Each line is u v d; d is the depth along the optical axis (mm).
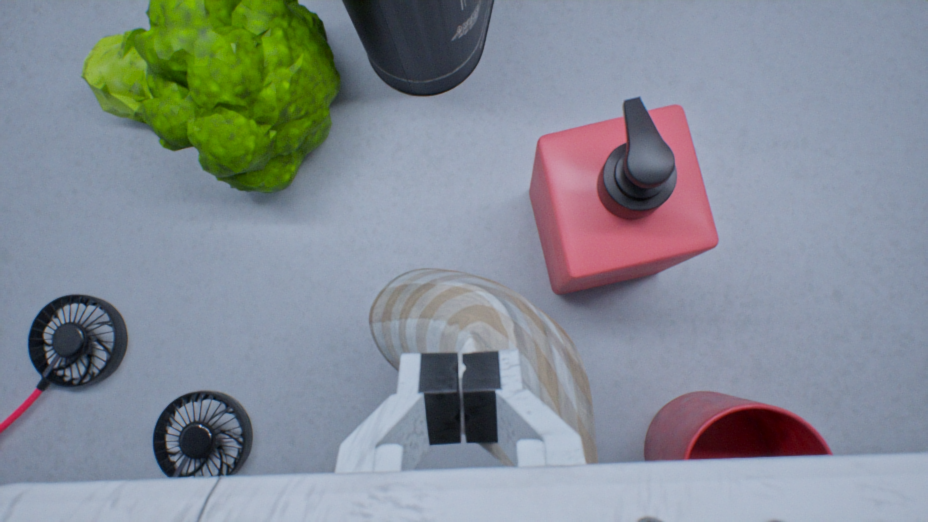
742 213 473
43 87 526
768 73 482
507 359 174
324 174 500
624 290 474
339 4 514
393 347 325
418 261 488
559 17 499
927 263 460
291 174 457
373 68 504
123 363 497
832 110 476
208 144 398
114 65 455
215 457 475
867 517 119
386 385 480
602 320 473
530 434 155
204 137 396
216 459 474
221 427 480
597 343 472
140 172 512
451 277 304
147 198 509
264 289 495
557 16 499
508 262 483
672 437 400
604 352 471
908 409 451
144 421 491
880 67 477
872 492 123
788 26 485
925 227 463
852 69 478
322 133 463
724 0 491
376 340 366
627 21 495
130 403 493
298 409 483
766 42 485
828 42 481
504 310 237
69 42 528
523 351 218
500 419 167
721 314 467
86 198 513
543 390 223
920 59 475
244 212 502
